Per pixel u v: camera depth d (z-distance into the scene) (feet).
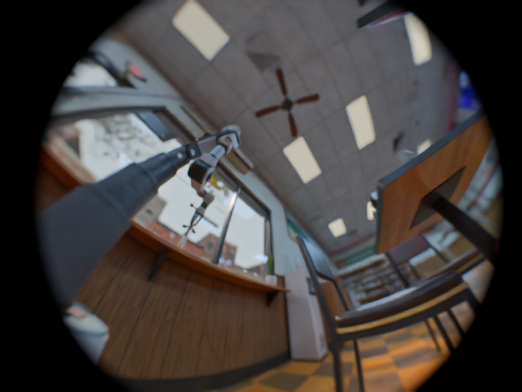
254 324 2.654
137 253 1.545
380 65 4.258
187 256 1.893
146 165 0.913
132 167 0.762
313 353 2.343
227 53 4.496
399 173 0.795
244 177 7.292
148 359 0.764
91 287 0.723
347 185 10.842
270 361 2.142
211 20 3.078
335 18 2.954
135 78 2.641
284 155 9.017
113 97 1.780
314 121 7.320
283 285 4.822
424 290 0.496
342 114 6.842
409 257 2.007
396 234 1.472
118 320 0.800
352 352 2.126
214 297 2.346
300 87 5.932
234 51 4.458
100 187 0.469
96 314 0.613
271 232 6.826
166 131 3.183
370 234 17.327
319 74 5.316
